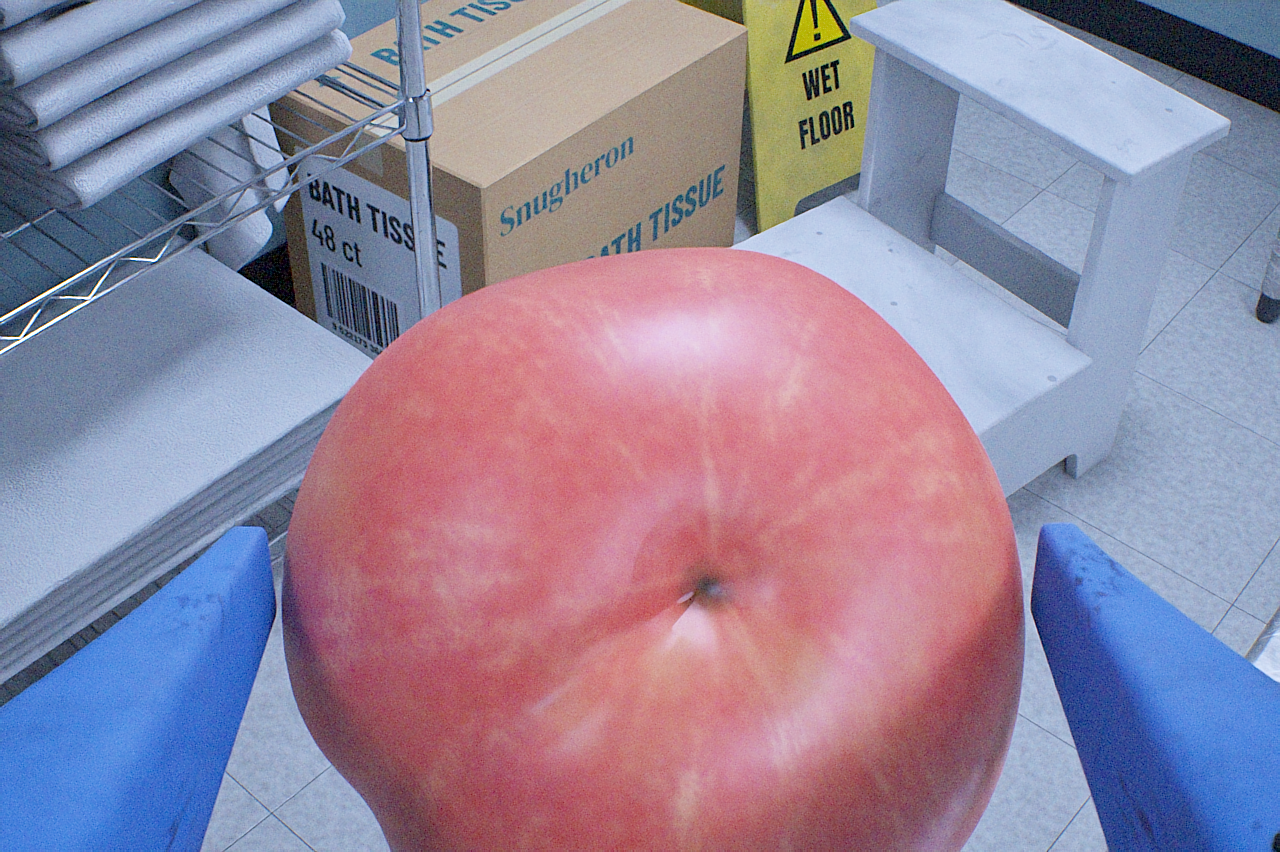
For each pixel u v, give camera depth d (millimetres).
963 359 1672
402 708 146
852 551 145
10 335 1679
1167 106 1601
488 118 1699
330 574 151
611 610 143
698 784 139
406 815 154
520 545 142
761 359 151
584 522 142
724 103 1904
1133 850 124
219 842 1496
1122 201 1574
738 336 152
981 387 1638
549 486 143
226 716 144
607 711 140
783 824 141
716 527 145
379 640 146
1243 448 1944
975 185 2381
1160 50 2695
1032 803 1544
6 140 1294
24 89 1210
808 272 167
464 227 1656
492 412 147
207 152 1710
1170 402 2008
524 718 143
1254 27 2543
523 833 142
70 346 1665
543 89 1747
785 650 143
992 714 152
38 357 1651
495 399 147
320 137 1742
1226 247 2278
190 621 140
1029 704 1639
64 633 1477
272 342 1672
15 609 1389
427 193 1517
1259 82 2589
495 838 143
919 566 147
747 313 155
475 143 1661
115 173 1292
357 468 152
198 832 133
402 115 1454
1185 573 1781
